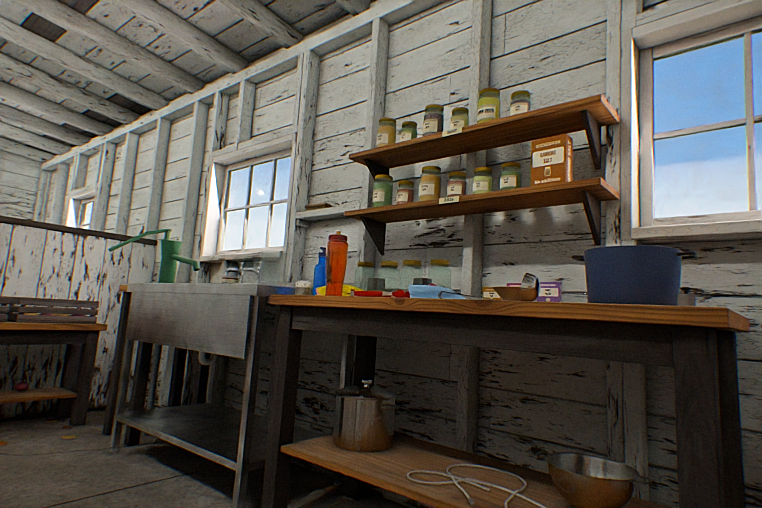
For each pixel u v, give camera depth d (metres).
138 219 4.440
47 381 3.313
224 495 2.076
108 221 4.871
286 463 1.815
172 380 3.250
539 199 1.747
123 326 2.994
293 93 3.186
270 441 1.822
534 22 2.119
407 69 2.562
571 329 1.185
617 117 1.709
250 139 3.439
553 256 1.911
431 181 2.042
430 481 1.499
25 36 3.588
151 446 2.725
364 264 2.108
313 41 2.960
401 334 1.514
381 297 1.538
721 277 1.557
